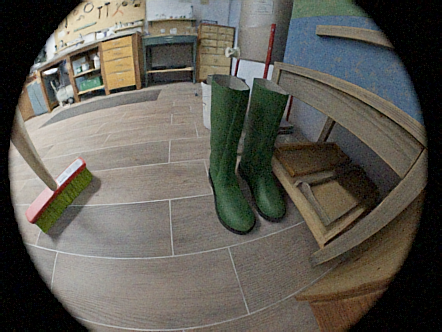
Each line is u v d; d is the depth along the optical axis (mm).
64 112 1226
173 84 2019
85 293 180
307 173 446
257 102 375
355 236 192
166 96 1440
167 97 1408
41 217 242
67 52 942
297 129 1013
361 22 107
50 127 892
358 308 76
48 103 1250
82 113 1111
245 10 445
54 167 495
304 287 264
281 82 401
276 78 408
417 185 78
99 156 606
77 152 614
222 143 375
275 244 373
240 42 573
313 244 364
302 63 316
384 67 112
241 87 351
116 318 164
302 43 287
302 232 400
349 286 121
